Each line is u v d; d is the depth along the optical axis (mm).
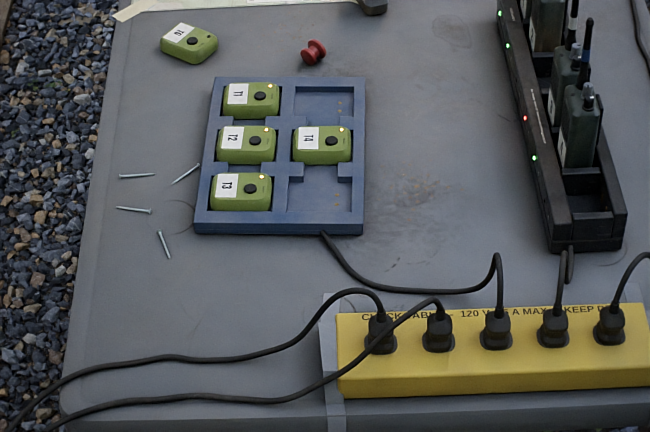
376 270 1498
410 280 1486
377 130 1673
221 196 1541
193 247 1529
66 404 1366
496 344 1358
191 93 1734
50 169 2747
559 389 1363
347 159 1604
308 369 1396
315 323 1355
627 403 1355
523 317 1394
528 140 1623
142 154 1648
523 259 1506
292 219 1528
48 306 2477
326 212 1536
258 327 1440
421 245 1525
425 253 1516
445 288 1476
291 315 1451
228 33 1828
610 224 1478
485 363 1350
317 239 1535
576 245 1499
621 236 1492
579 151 1520
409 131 1670
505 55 1767
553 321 1344
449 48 1794
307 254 1518
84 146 2793
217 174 1571
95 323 1447
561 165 1562
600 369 1343
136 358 1410
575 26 1543
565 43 1565
